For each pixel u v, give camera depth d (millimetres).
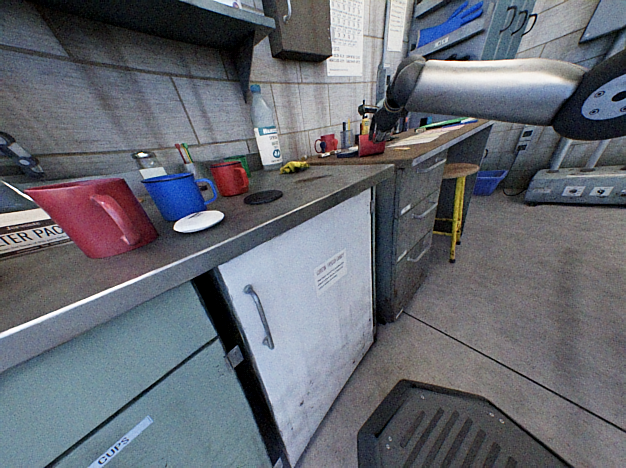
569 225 1731
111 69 661
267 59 942
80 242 303
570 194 1939
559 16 1993
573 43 1989
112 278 258
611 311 1107
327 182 551
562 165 2222
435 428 578
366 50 1356
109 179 341
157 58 715
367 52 1366
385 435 575
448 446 553
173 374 351
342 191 478
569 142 1965
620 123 296
